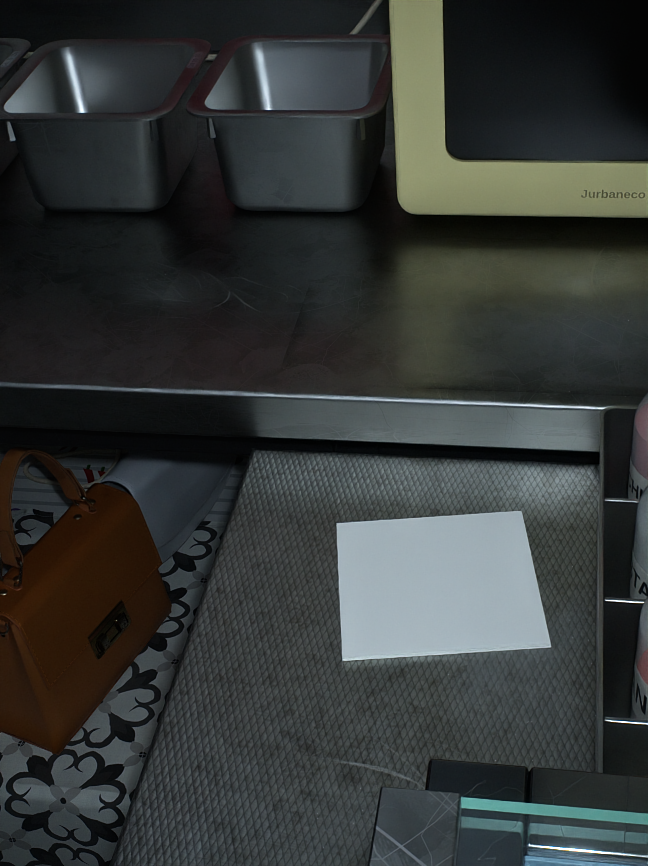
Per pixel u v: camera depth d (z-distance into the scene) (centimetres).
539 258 104.7
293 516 88.7
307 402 92.2
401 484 90.6
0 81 116.4
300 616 81.1
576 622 79.1
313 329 98.7
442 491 89.7
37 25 147.3
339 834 68.2
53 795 130.3
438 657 77.6
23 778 132.2
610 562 75.5
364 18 139.7
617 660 69.1
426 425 91.7
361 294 102.2
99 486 140.3
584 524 86.0
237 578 84.2
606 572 76.0
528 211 106.9
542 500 88.2
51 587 129.5
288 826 68.8
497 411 90.1
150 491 147.3
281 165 110.1
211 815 69.7
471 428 91.2
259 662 78.3
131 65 121.9
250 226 112.4
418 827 38.6
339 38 118.3
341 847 67.6
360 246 108.3
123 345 98.7
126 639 139.9
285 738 73.5
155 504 148.5
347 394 91.7
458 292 101.5
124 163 111.7
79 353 98.3
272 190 111.8
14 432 109.2
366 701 75.3
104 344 99.0
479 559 83.6
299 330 98.7
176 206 116.3
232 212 114.7
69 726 134.1
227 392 93.0
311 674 77.2
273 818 69.3
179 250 109.9
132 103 123.8
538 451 101.7
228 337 98.6
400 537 85.8
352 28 141.7
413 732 73.2
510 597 80.7
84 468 172.5
